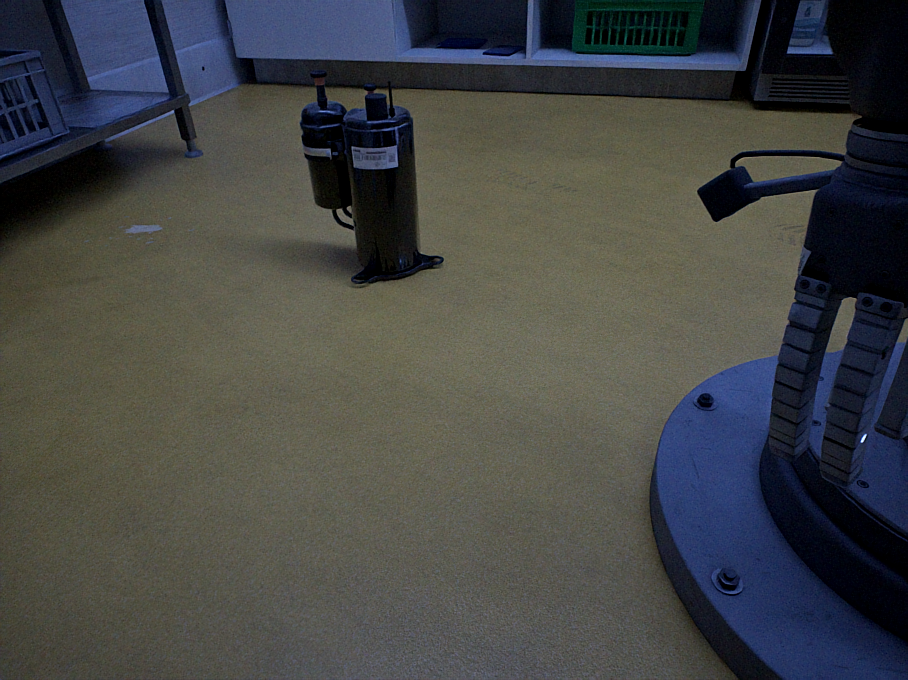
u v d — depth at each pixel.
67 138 1.324
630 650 0.545
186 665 0.545
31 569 0.631
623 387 0.843
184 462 0.749
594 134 1.776
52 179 1.589
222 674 0.538
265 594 0.600
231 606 0.591
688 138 1.722
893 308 0.289
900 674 0.477
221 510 0.687
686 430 0.704
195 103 2.198
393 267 1.094
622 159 1.596
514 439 0.766
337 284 1.098
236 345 0.951
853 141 0.301
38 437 0.792
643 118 1.895
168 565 0.630
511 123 1.889
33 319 1.029
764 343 0.917
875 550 0.498
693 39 2.017
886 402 0.375
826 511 0.539
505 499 0.689
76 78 1.664
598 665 0.535
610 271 1.110
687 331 0.948
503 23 2.497
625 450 0.745
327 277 1.120
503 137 1.776
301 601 0.593
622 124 1.849
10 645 0.565
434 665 0.539
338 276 1.122
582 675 0.529
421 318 0.999
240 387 0.865
